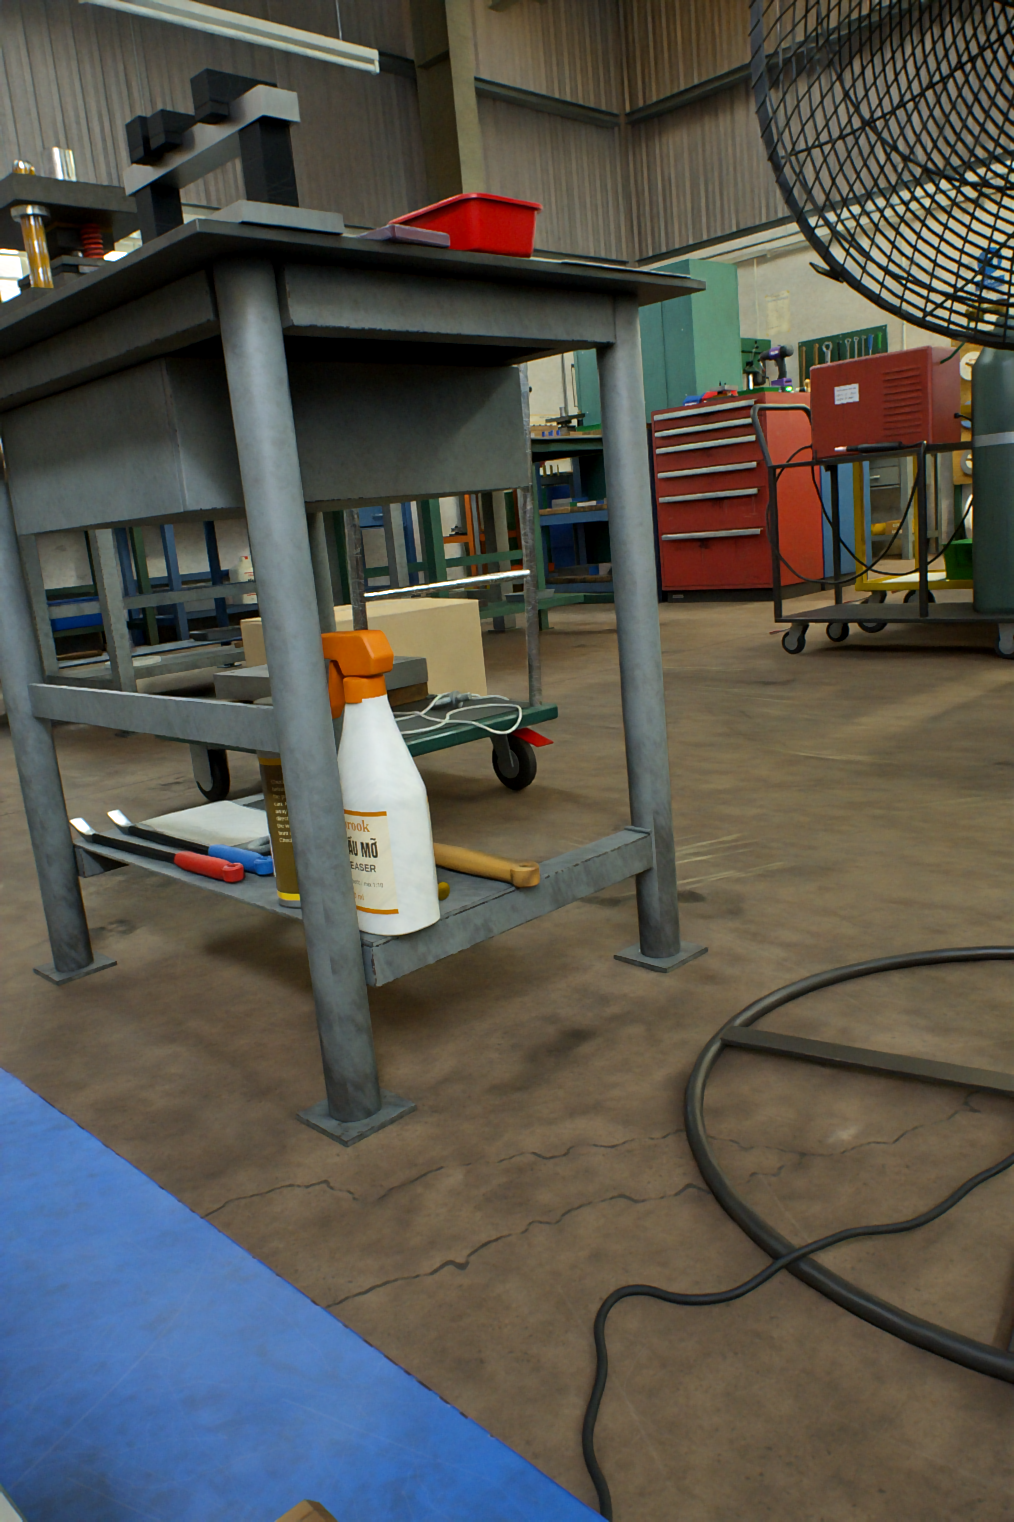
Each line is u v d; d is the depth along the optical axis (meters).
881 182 7.986
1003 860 1.561
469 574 8.470
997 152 7.403
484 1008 1.245
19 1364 0.324
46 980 1.452
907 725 2.480
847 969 1.224
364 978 1.014
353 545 1.815
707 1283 0.774
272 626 0.930
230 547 7.082
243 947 1.504
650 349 6.386
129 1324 0.336
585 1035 1.158
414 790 1.014
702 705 2.957
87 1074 1.177
